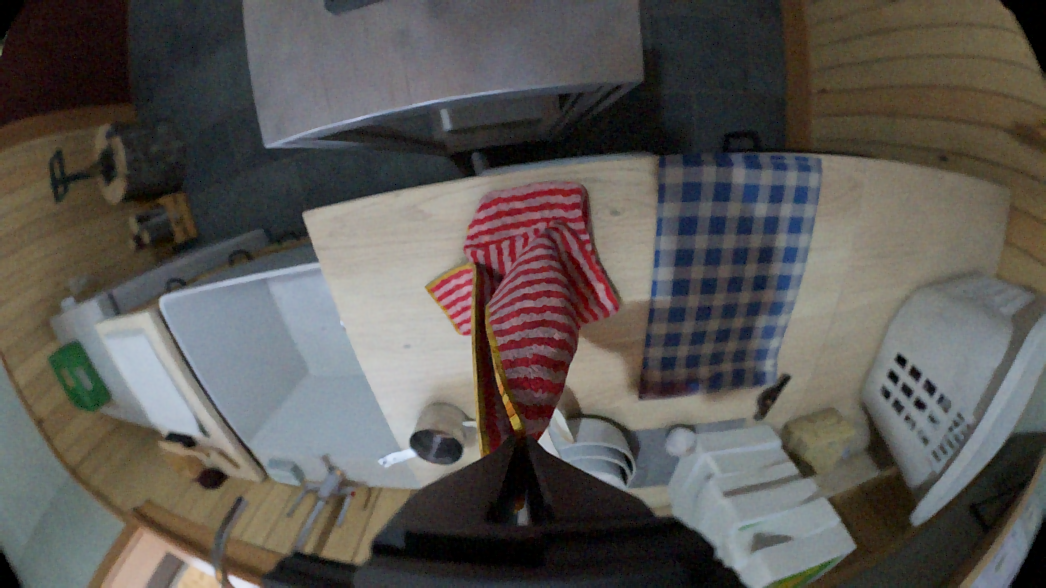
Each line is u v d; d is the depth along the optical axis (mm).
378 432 695
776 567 235
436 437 449
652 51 941
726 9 836
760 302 333
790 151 541
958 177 227
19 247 411
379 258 334
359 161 1152
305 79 272
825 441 372
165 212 1131
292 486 689
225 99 1014
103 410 764
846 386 400
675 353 368
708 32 886
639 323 357
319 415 763
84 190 755
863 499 411
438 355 388
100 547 356
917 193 255
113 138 715
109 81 753
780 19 814
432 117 960
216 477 652
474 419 437
